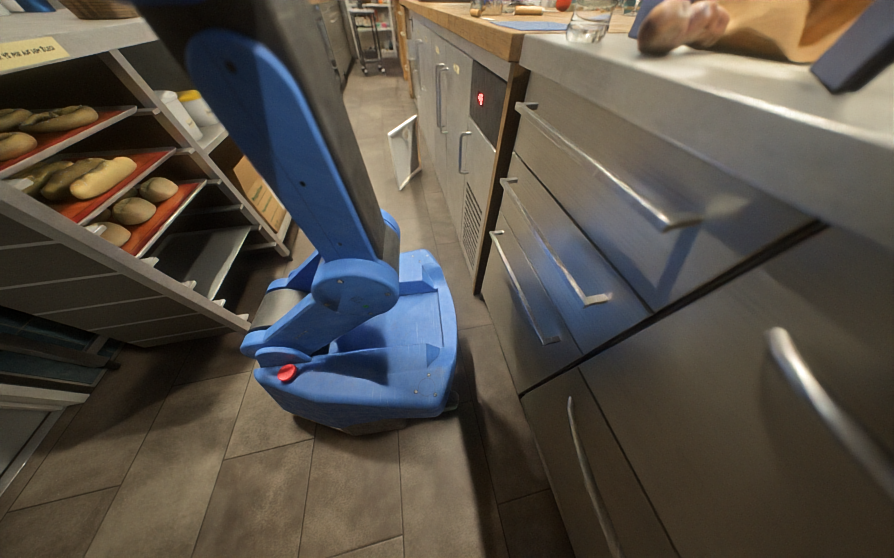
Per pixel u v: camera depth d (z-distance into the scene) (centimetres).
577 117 32.8
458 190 110.4
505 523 65.2
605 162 29.4
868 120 12.9
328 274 34.6
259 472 71.4
